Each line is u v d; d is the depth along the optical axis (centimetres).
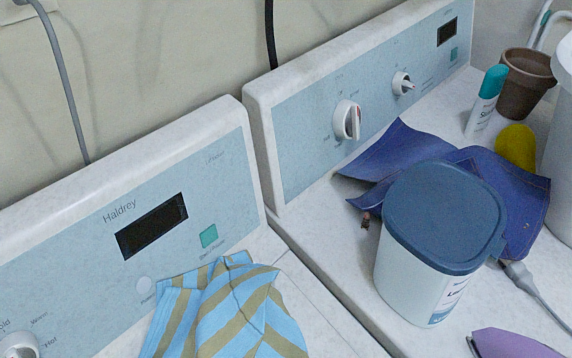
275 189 58.3
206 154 48.0
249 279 47.9
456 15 83.4
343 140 66.5
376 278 51.5
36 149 49.7
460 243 42.5
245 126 51.3
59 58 36.7
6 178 48.6
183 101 63.1
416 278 44.2
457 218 44.9
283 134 56.3
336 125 62.5
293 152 58.6
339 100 63.2
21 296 37.4
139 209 43.6
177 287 48.9
